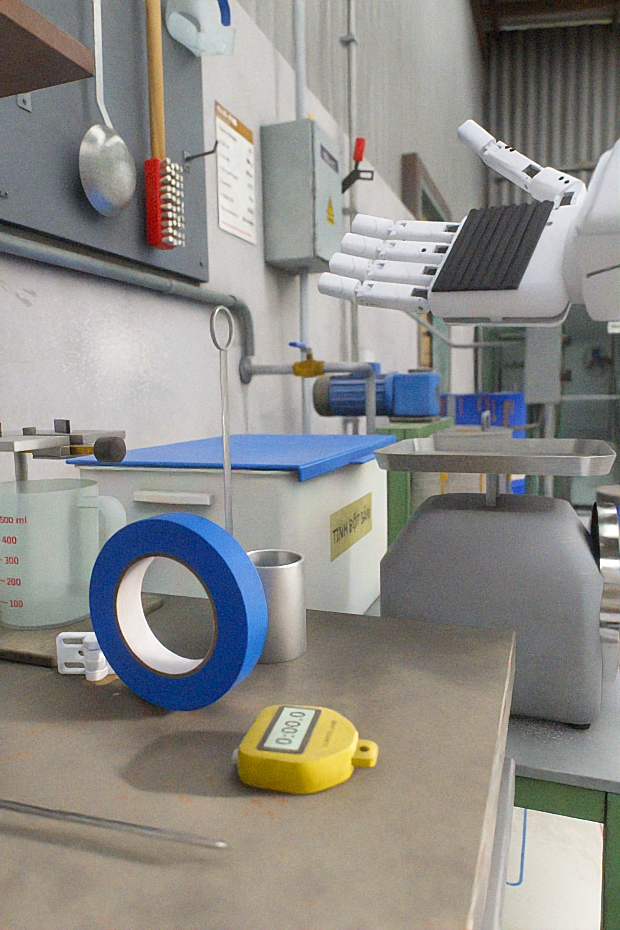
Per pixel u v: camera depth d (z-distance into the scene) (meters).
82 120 0.885
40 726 0.401
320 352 1.869
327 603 0.801
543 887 0.746
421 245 0.454
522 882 0.752
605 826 0.561
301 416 1.737
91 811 0.318
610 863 0.561
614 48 6.024
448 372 4.181
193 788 0.335
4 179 0.762
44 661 0.487
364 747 0.350
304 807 0.318
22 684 0.460
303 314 1.566
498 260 0.396
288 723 0.360
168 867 0.279
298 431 1.718
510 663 0.482
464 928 0.245
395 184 3.022
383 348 2.564
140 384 1.055
